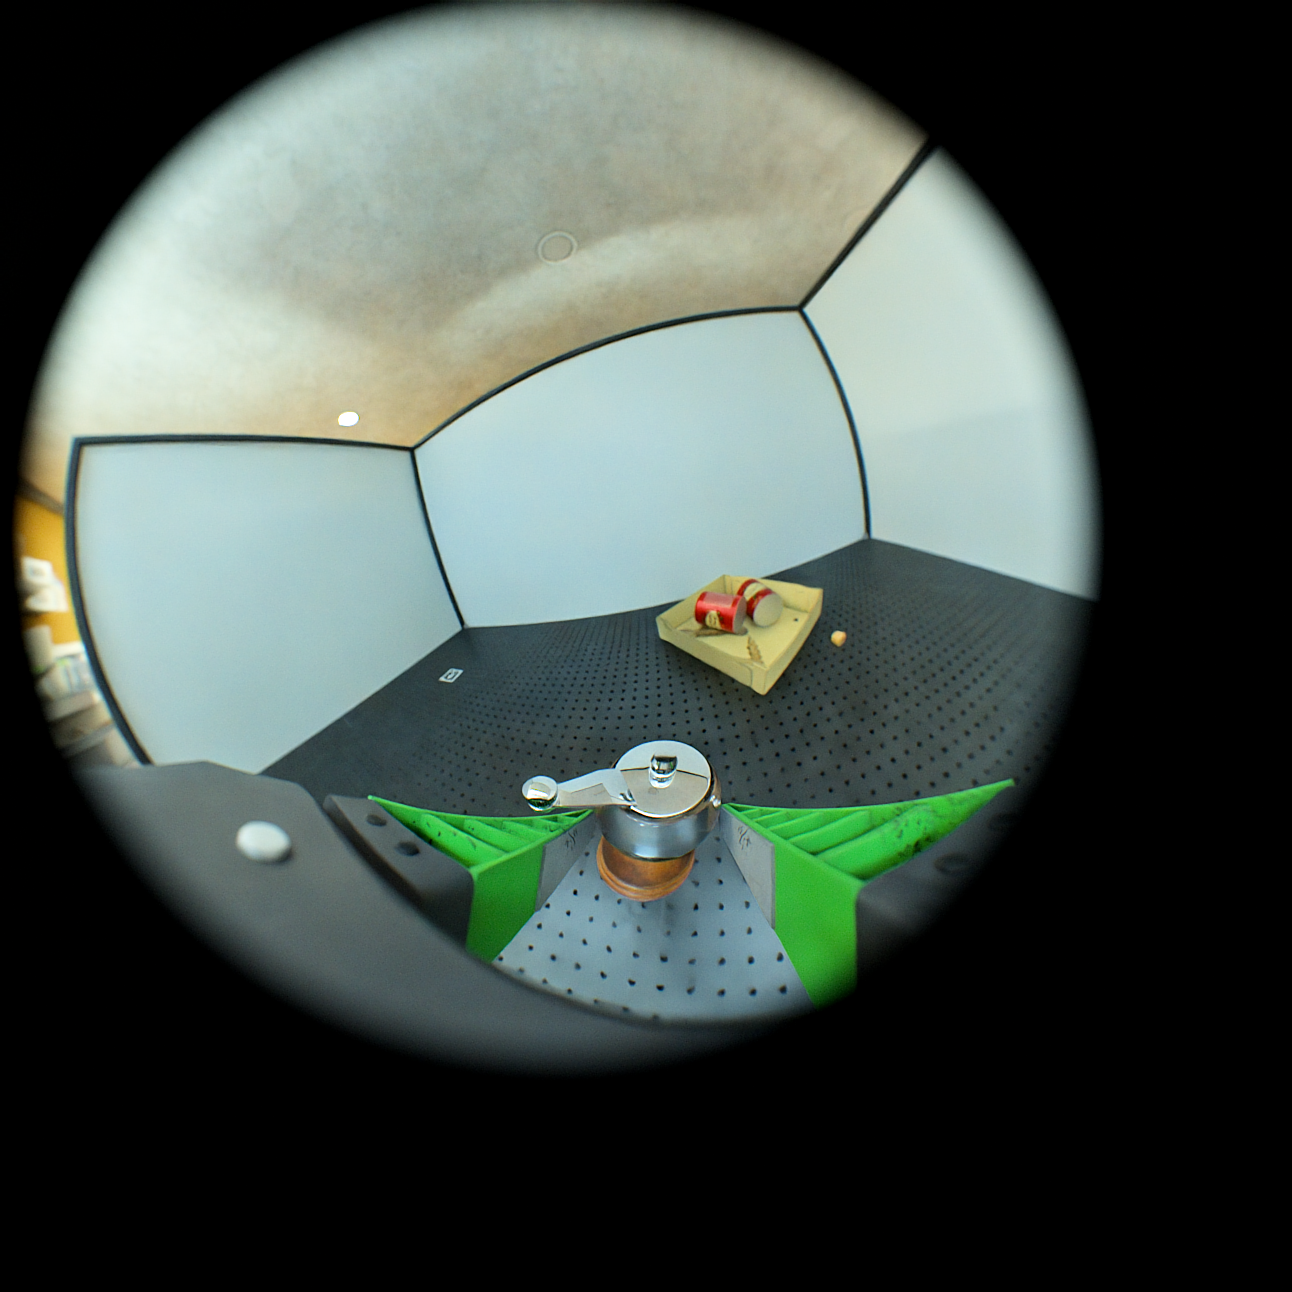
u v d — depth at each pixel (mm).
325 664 429
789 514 539
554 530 821
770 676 242
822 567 449
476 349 1108
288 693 283
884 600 191
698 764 53
